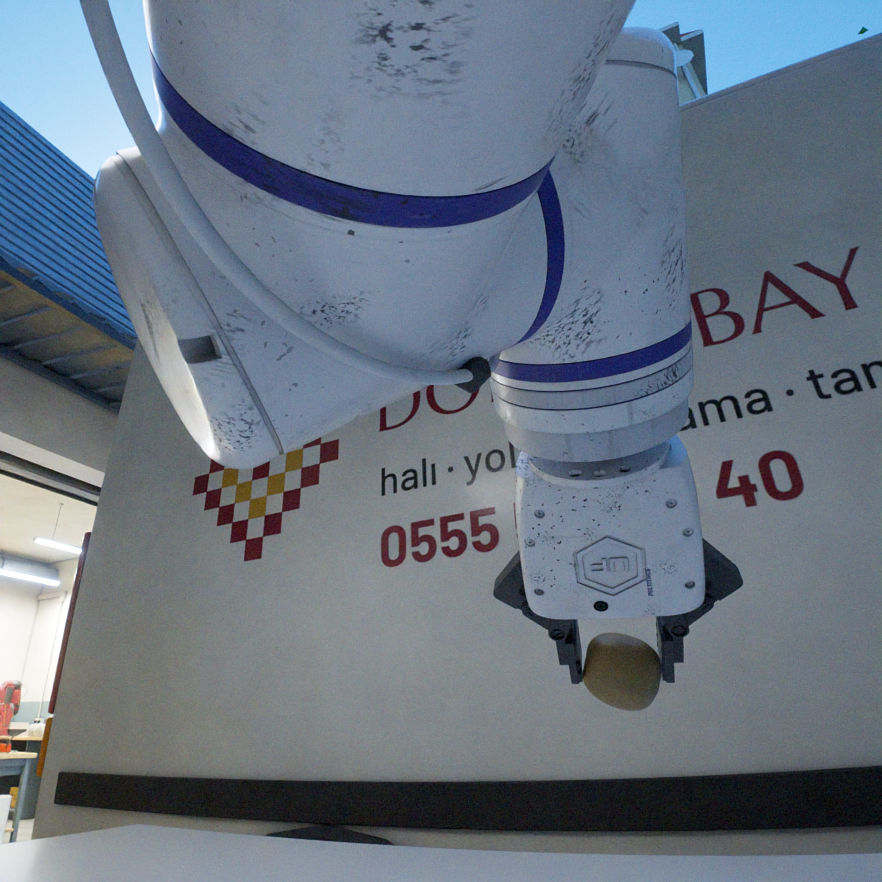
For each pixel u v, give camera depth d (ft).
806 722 2.897
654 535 0.966
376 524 4.544
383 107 0.308
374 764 3.789
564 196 0.615
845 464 3.296
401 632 4.089
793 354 3.676
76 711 5.143
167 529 5.562
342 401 0.551
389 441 4.815
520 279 0.611
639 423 0.826
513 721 3.531
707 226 4.326
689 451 3.726
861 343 3.515
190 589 5.121
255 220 0.398
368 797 3.678
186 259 0.421
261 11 0.274
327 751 3.966
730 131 4.581
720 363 3.866
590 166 0.636
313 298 0.452
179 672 4.803
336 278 0.431
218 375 0.454
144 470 6.082
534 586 1.073
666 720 3.182
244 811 4.004
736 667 3.138
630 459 0.934
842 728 2.819
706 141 4.644
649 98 0.656
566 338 0.767
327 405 0.540
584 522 0.979
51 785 4.924
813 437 3.430
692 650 3.267
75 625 5.604
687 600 1.017
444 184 0.364
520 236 0.588
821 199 4.007
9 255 11.371
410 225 0.389
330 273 0.426
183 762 4.431
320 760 3.961
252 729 4.287
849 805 2.653
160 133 0.419
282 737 4.155
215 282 0.430
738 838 2.822
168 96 0.365
